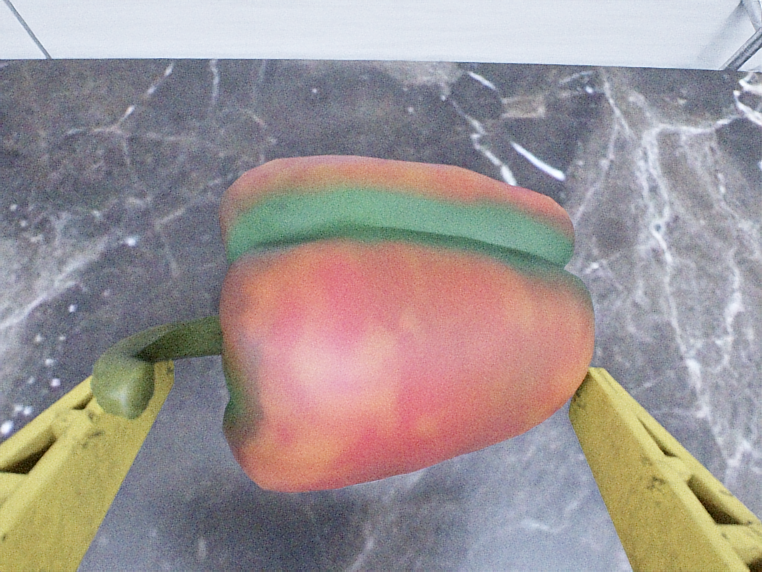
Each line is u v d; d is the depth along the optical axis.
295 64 0.183
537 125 0.183
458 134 0.179
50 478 0.064
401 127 0.178
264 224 0.095
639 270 0.167
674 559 0.072
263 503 0.135
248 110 0.174
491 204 0.103
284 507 0.135
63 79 0.172
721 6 0.378
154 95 0.173
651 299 0.164
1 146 0.162
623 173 0.180
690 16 0.387
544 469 0.144
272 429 0.077
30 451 0.070
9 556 0.057
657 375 0.156
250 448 0.080
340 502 0.136
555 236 0.108
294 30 0.372
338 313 0.077
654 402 0.153
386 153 0.174
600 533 0.139
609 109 0.189
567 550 0.137
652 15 0.383
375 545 0.134
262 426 0.078
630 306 0.163
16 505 0.059
